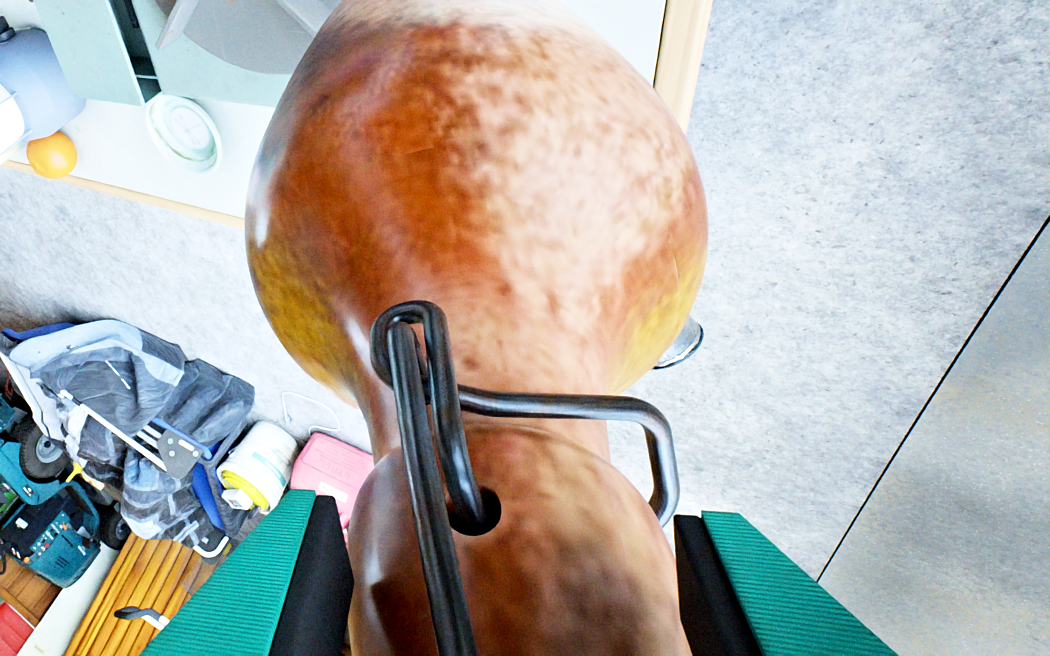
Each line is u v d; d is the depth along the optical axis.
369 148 0.105
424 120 0.102
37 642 5.272
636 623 0.055
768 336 1.362
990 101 0.958
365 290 0.100
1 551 4.988
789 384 1.401
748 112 1.134
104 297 3.266
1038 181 0.983
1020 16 0.893
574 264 0.093
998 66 0.932
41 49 0.695
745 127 1.151
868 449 1.390
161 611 4.803
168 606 4.800
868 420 1.351
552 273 0.091
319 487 2.610
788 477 1.548
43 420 3.975
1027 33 0.899
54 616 5.386
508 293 0.089
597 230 0.095
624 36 0.384
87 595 5.435
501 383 0.079
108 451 3.400
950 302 1.139
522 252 0.092
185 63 0.502
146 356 3.262
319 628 0.055
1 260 3.824
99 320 3.493
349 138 0.108
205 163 0.670
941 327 1.171
